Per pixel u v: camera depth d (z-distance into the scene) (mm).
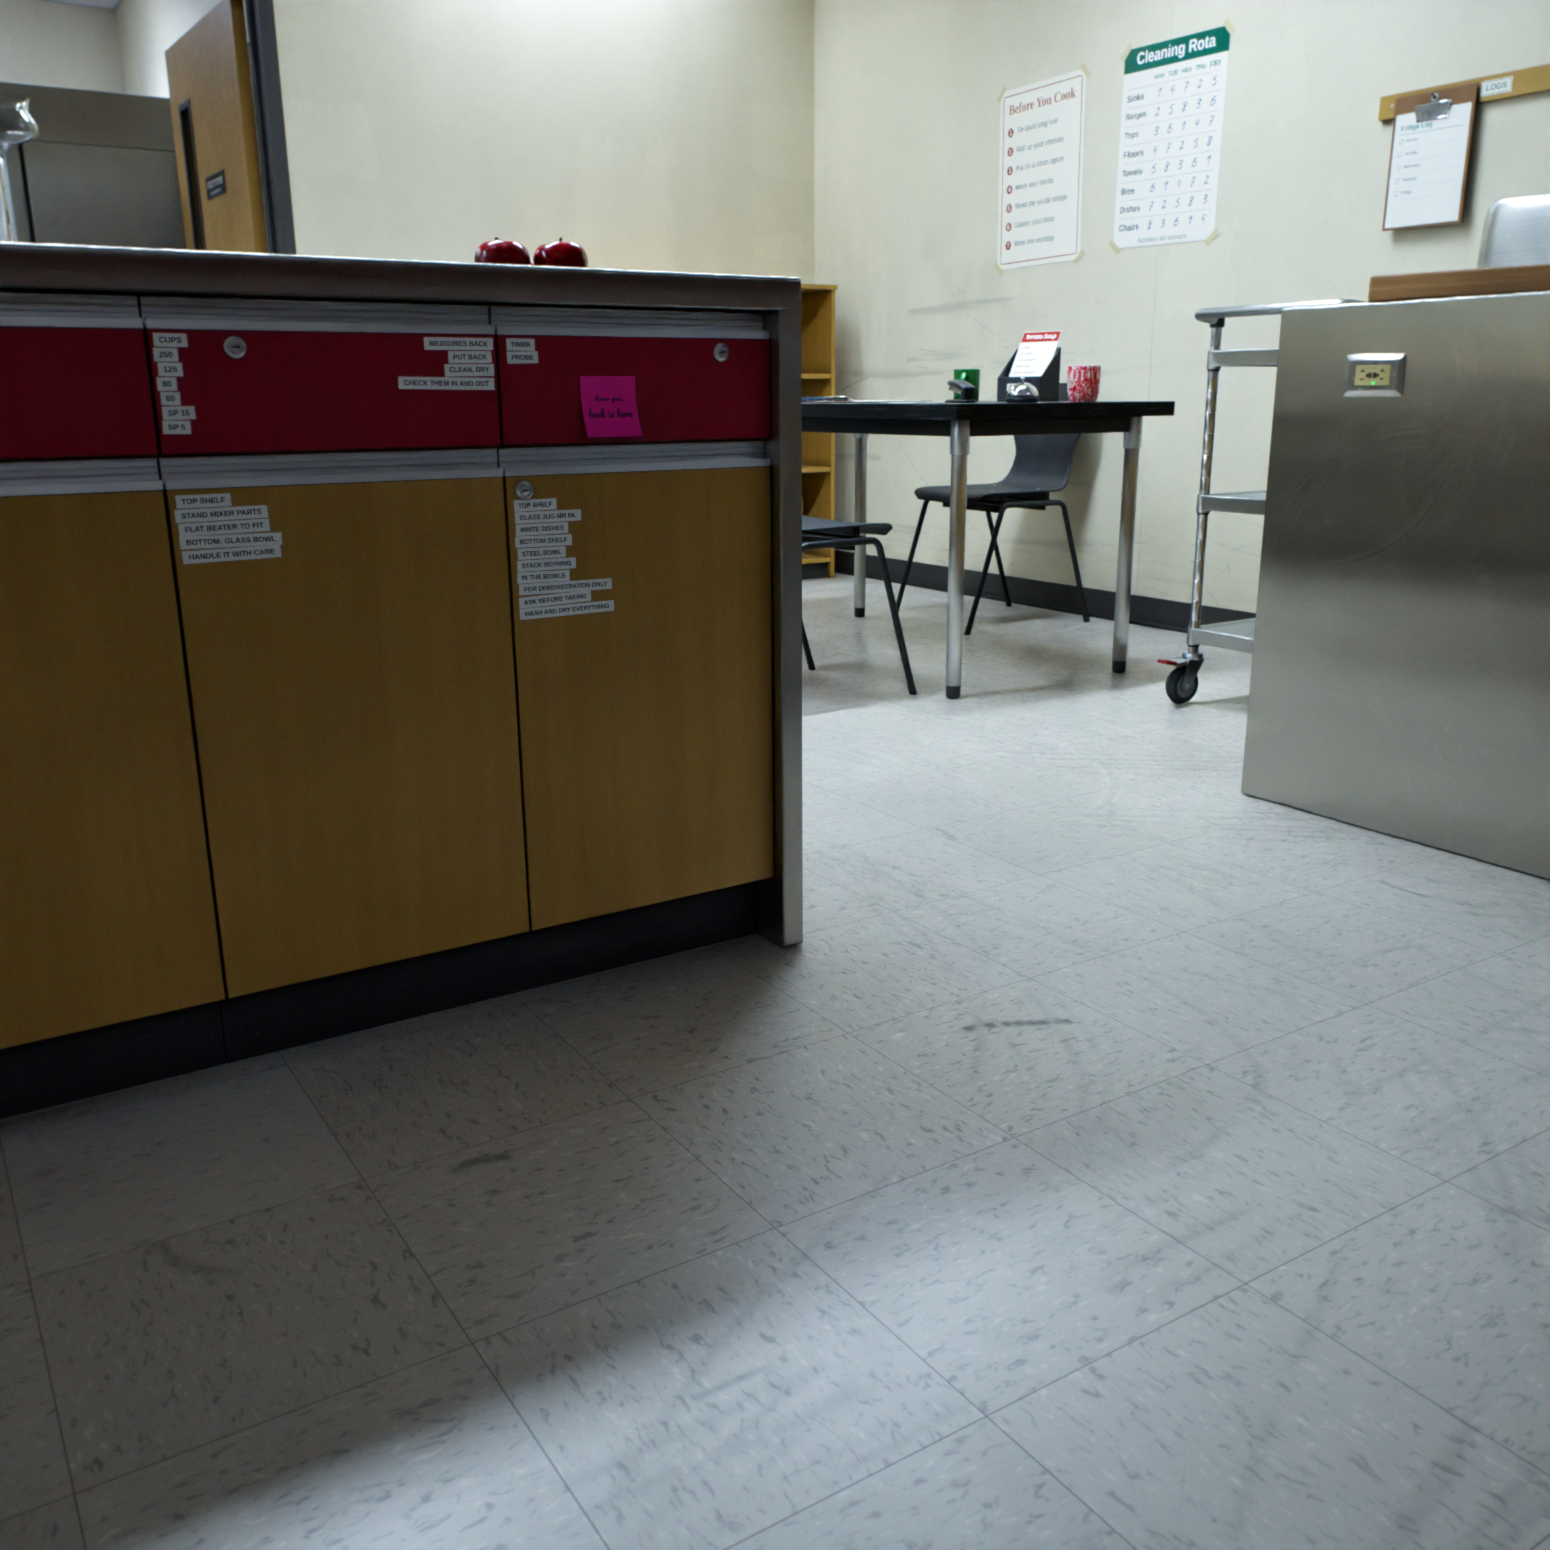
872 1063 1663
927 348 5474
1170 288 4441
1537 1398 1103
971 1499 1007
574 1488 1020
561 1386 1125
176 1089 1613
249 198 4910
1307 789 2624
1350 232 3891
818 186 5907
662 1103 1573
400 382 1554
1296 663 2603
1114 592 4834
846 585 5797
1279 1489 1014
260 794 1571
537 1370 1144
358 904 1663
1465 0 3531
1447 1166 1434
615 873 1847
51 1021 1503
